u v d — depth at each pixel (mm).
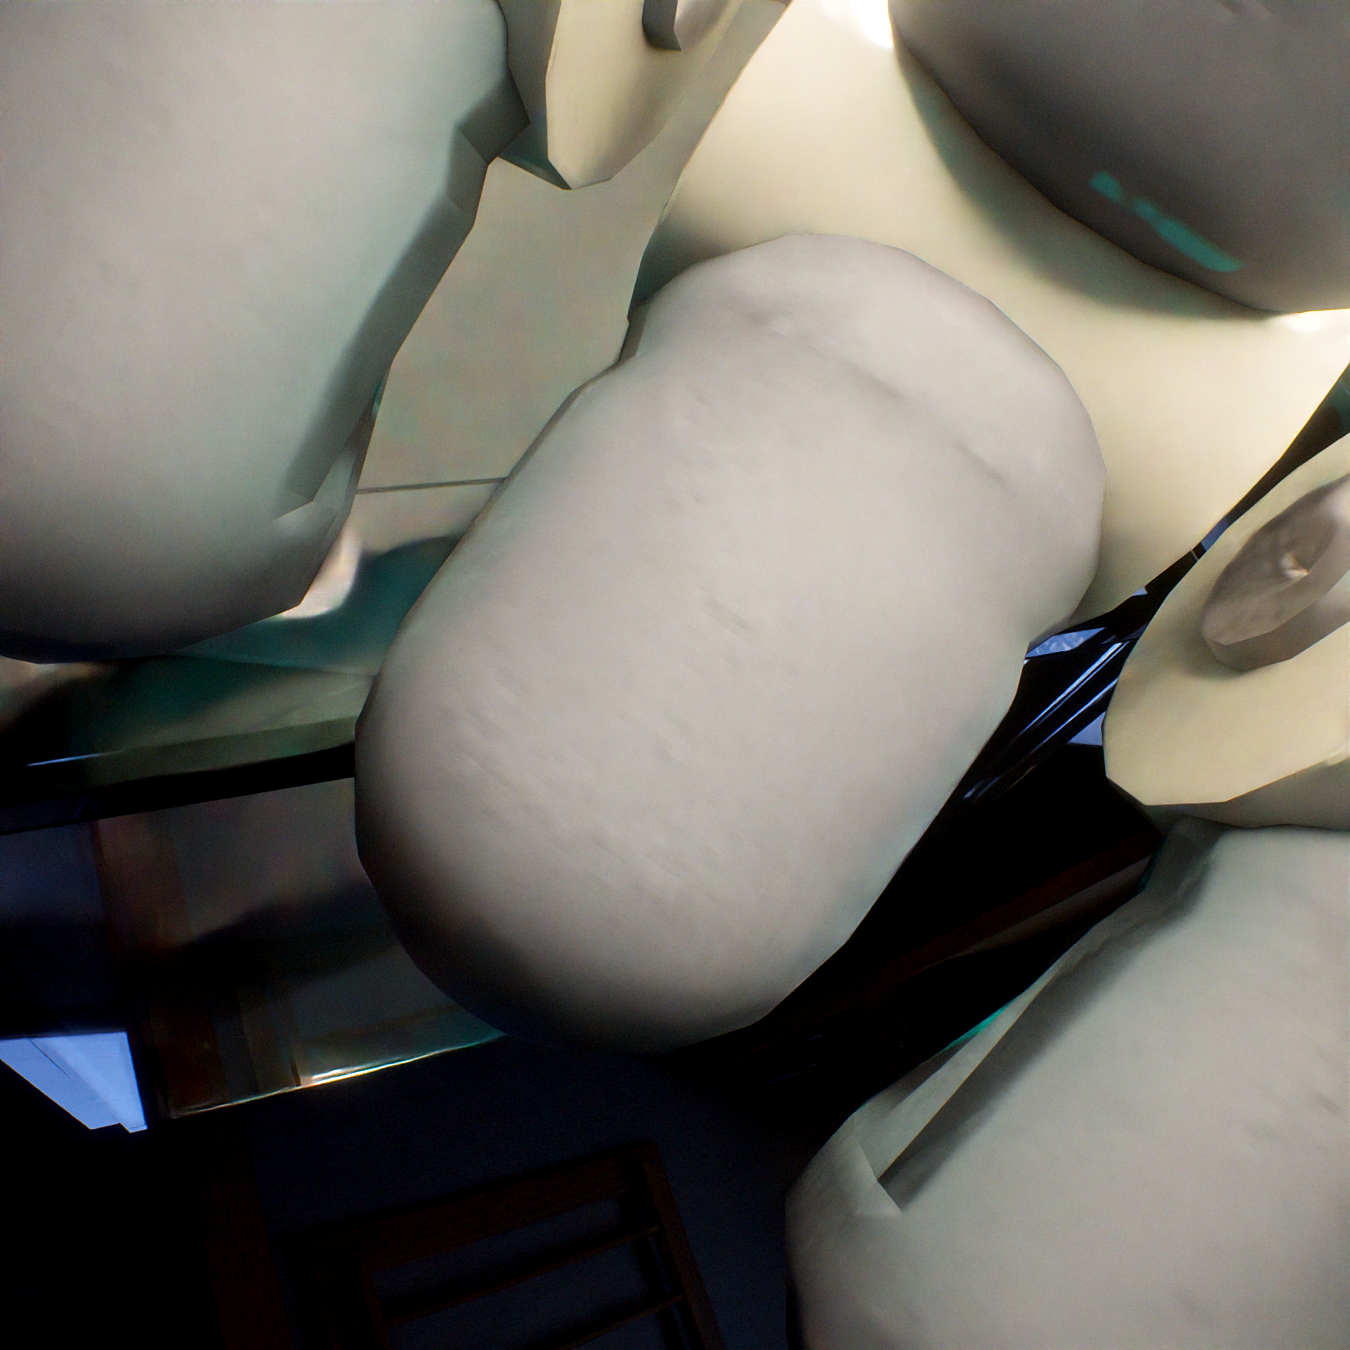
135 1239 3105
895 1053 1996
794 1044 2043
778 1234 1908
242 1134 1361
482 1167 1598
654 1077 1932
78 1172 3102
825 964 1785
